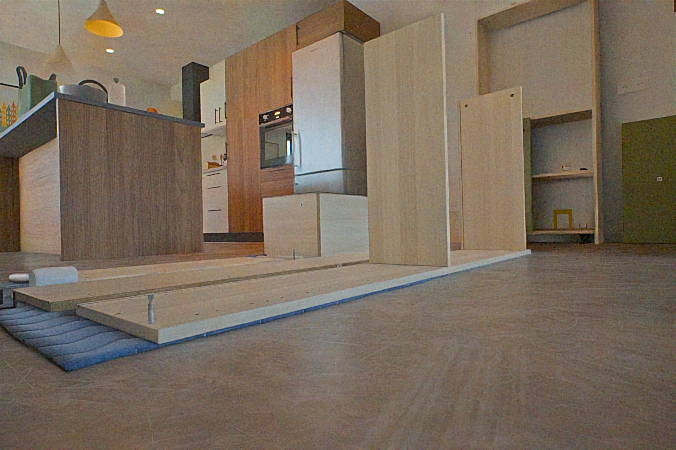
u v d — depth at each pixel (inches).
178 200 103.48
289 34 154.25
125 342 19.05
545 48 115.74
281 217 71.18
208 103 207.26
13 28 182.64
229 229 181.19
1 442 10.50
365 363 15.94
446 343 18.39
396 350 17.53
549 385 13.33
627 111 104.52
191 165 106.57
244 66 172.74
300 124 146.80
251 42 201.85
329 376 14.63
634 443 9.72
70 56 212.63
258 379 14.50
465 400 12.34
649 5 101.36
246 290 30.11
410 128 46.52
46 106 88.40
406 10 146.75
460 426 10.75
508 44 122.38
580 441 9.86
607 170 107.48
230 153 180.07
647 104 101.83
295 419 11.37
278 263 53.98
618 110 105.76
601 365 15.07
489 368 15.04
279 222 71.54
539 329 20.43
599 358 15.85
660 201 96.07
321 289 29.69
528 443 9.83
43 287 34.79
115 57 215.16
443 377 14.26
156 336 18.71
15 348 19.31
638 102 103.01
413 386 13.52
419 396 12.71
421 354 16.89
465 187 74.38
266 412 11.86
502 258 58.07
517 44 120.69
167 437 10.55
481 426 10.72
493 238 71.16
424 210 45.46
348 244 71.89
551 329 20.38
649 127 99.95
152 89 251.82
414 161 46.22
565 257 63.19
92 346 18.50
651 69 101.24
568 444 9.74
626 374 14.12
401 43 47.17
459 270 45.87
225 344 19.11
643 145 100.12
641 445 9.62
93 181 88.15
